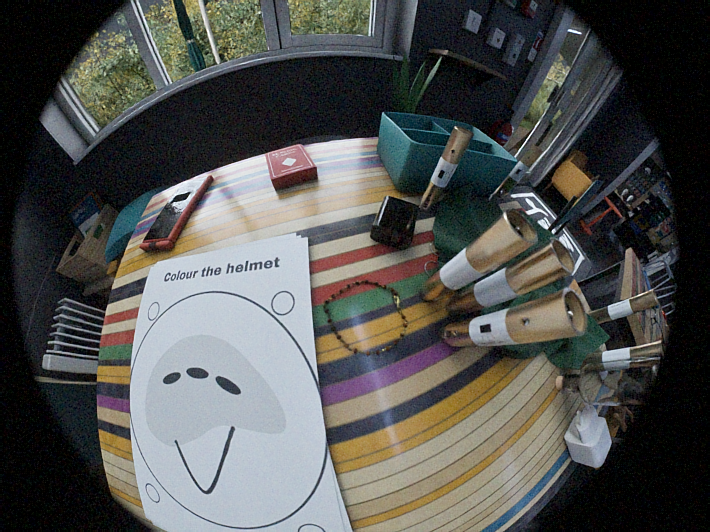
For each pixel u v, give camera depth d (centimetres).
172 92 30.4
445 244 14.7
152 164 47.1
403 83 43.3
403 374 10.4
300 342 11.1
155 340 10.0
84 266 31.2
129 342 9.8
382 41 45.9
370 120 68.6
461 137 10.3
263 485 5.5
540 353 9.8
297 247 15.3
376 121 69.6
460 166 16.5
